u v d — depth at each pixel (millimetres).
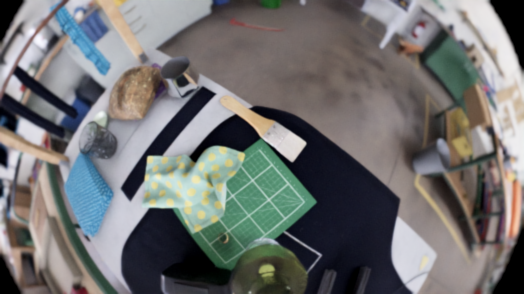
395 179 1064
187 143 338
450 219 896
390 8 1522
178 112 360
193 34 1526
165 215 291
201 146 336
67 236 224
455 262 668
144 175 314
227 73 1325
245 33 1511
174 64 319
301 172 322
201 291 185
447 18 715
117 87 284
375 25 1808
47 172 277
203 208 295
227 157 326
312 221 294
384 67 1451
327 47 1477
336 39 1541
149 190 300
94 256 801
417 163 1035
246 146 337
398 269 244
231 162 322
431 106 1334
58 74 762
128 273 239
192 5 1354
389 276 240
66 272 172
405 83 1403
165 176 292
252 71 1333
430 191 1018
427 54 1447
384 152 1133
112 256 249
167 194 293
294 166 326
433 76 1556
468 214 682
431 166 866
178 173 278
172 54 1425
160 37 1424
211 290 189
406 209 984
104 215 280
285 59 1387
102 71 298
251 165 323
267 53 1408
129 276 237
